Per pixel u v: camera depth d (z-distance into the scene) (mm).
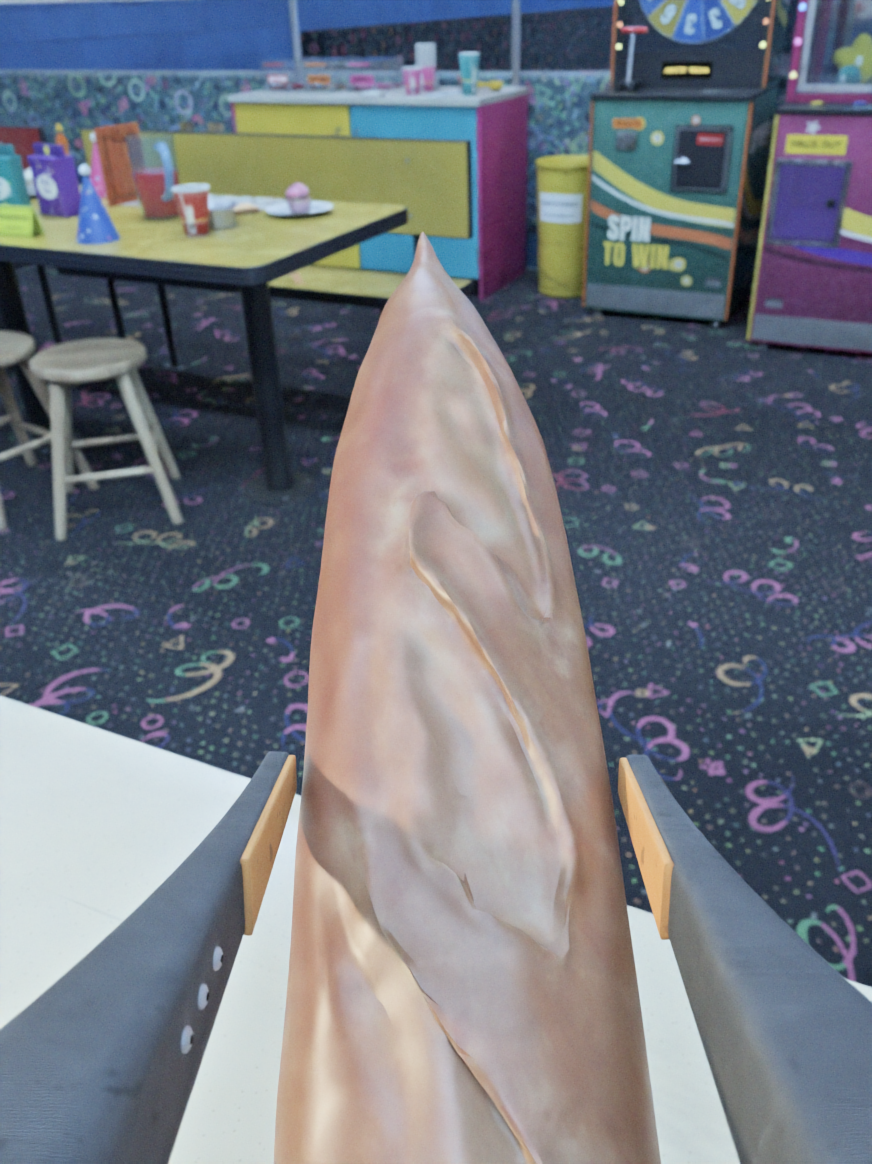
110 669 2117
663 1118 239
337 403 3468
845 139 3374
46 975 279
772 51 3812
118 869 312
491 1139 125
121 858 316
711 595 2306
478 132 4221
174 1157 234
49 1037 91
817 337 3716
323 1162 127
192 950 106
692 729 1892
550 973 135
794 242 3595
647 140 3864
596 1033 134
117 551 2574
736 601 2280
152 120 5585
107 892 304
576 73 4538
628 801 152
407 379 195
